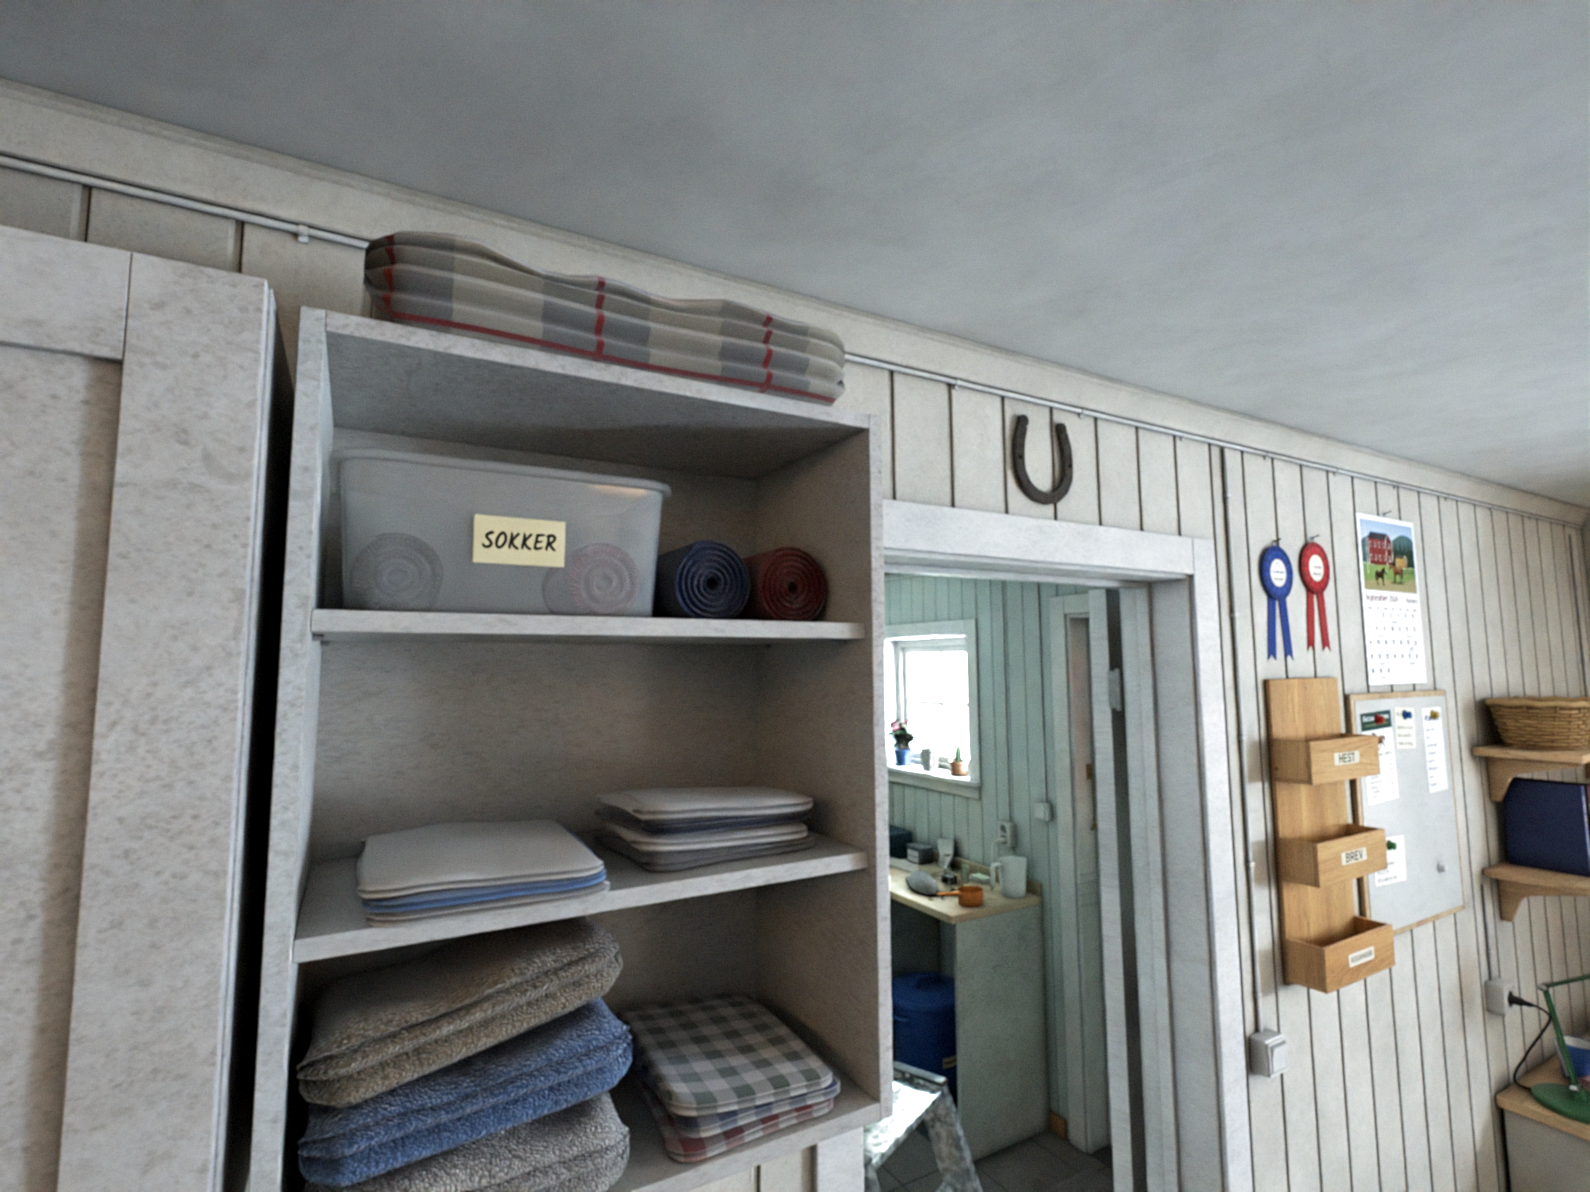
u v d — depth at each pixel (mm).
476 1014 580
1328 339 1225
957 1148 1950
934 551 1186
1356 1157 1641
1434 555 2081
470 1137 564
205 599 482
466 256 596
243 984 558
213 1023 466
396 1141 552
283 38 626
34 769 442
